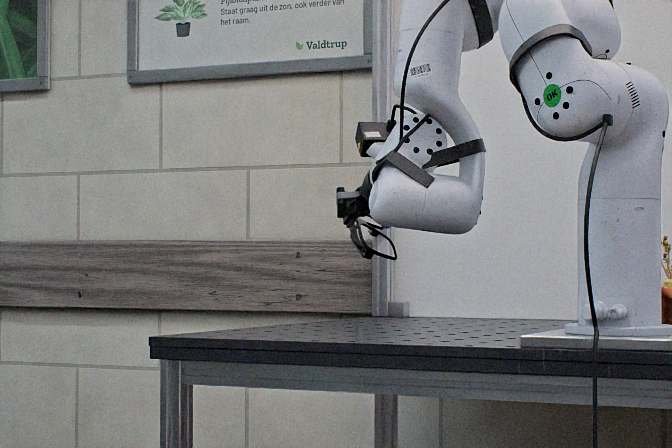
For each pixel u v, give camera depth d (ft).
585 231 4.462
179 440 5.452
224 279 8.322
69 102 8.937
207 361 5.402
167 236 8.583
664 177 6.893
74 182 8.902
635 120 4.818
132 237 8.696
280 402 8.206
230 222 8.391
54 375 8.925
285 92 8.253
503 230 7.280
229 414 8.354
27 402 9.012
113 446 8.711
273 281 8.177
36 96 9.054
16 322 9.070
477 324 6.607
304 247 8.094
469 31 5.601
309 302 8.070
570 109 4.670
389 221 5.383
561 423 7.461
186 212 8.529
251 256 8.246
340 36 8.083
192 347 5.400
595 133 4.754
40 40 8.997
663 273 6.881
